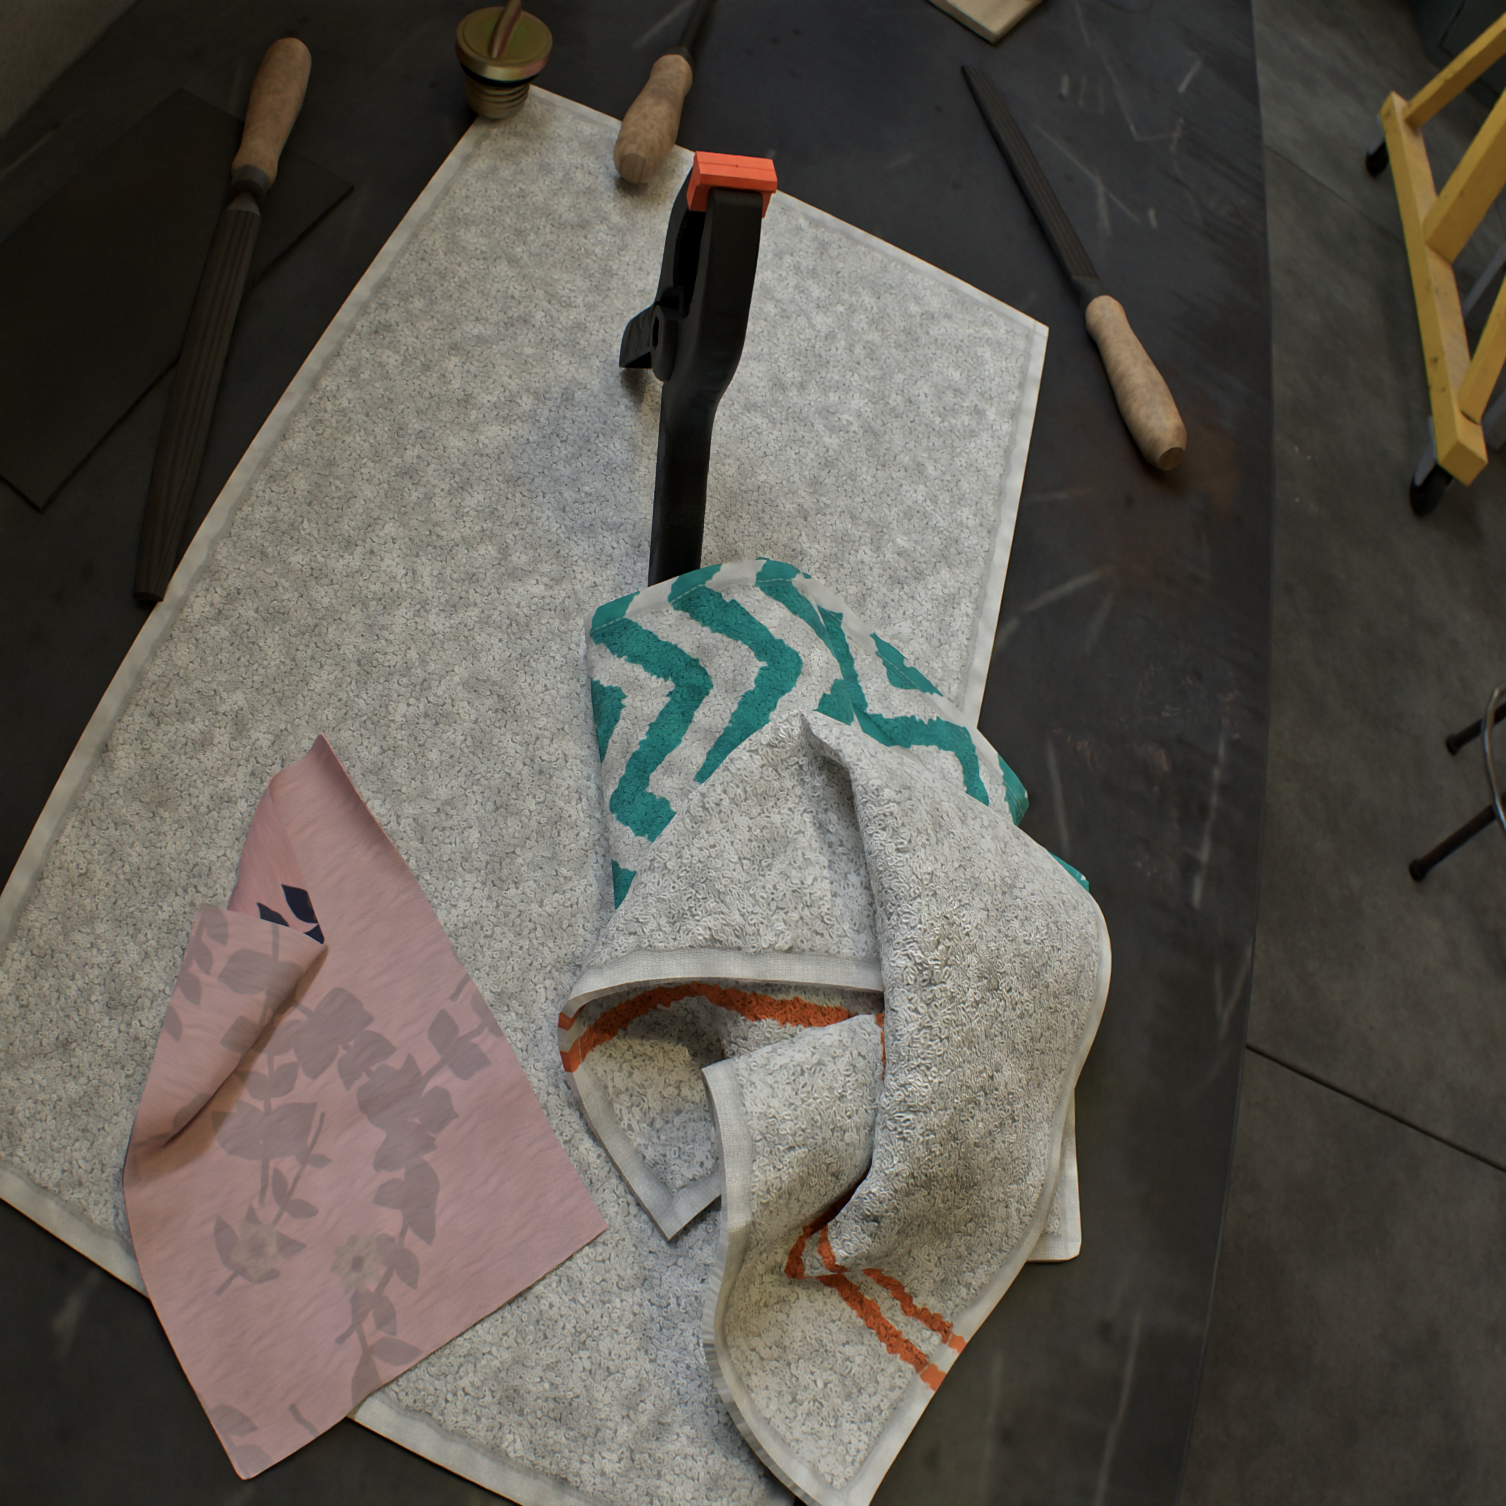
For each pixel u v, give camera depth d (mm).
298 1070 405
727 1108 383
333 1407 361
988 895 427
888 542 571
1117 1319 448
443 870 452
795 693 465
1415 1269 1519
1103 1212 465
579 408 559
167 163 568
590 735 491
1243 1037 515
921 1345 421
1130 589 608
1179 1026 509
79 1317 354
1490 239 2961
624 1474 379
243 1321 366
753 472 568
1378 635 2030
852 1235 400
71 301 517
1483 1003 1752
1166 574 620
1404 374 2441
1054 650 577
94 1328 355
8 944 394
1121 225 748
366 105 623
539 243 599
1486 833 1911
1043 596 589
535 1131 419
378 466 519
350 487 511
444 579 503
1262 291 766
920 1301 426
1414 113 2598
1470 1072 1688
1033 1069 433
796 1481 378
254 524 492
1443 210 2294
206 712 452
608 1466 379
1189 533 638
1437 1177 1592
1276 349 2308
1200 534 640
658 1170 422
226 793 442
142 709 446
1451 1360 1471
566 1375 389
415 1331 381
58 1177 368
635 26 709
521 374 559
